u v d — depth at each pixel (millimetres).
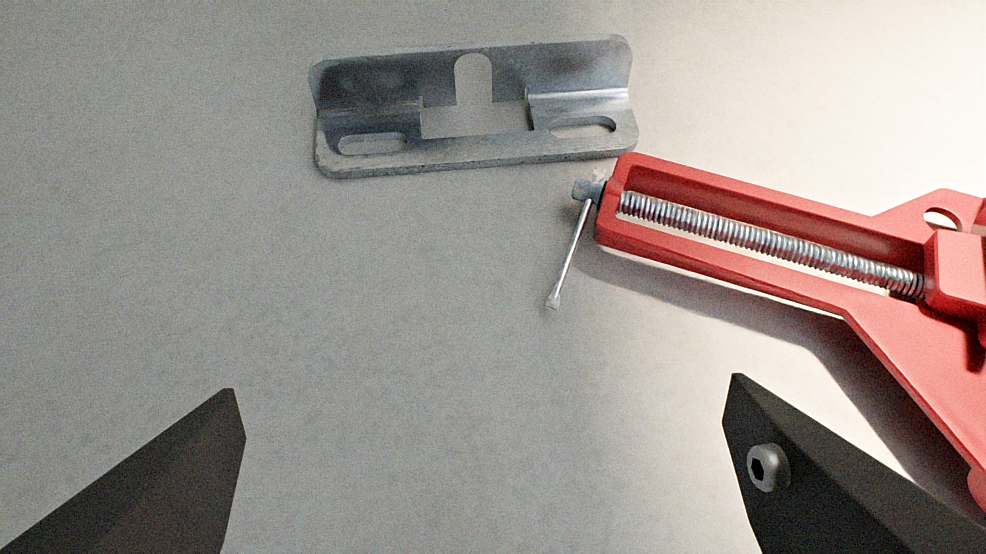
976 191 234
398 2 295
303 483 176
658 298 208
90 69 271
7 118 255
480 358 197
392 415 187
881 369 195
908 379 175
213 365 195
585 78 248
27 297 208
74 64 273
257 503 173
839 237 213
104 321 204
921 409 187
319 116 248
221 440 91
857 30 285
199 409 90
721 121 253
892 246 208
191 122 253
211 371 194
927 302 188
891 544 65
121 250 219
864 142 247
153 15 291
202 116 255
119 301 208
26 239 221
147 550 73
